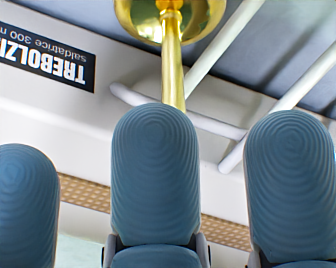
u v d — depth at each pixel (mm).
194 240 119
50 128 316
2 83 310
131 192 117
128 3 292
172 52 278
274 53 383
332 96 408
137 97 315
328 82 399
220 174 344
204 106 362
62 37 343
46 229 114
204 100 364
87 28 367
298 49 381
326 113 418
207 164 341
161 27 303
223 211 365
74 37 346
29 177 114
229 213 367
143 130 118
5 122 313
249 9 269
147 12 297
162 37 286
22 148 117
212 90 372
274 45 378
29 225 112
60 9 358
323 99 409
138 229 115
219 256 396
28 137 320
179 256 113
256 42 377
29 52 327
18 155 115
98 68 342
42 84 320
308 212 108
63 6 356
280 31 371
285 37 375
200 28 302
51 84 323
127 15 297
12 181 113
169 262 112
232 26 275
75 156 331
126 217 117
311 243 107
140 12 296
